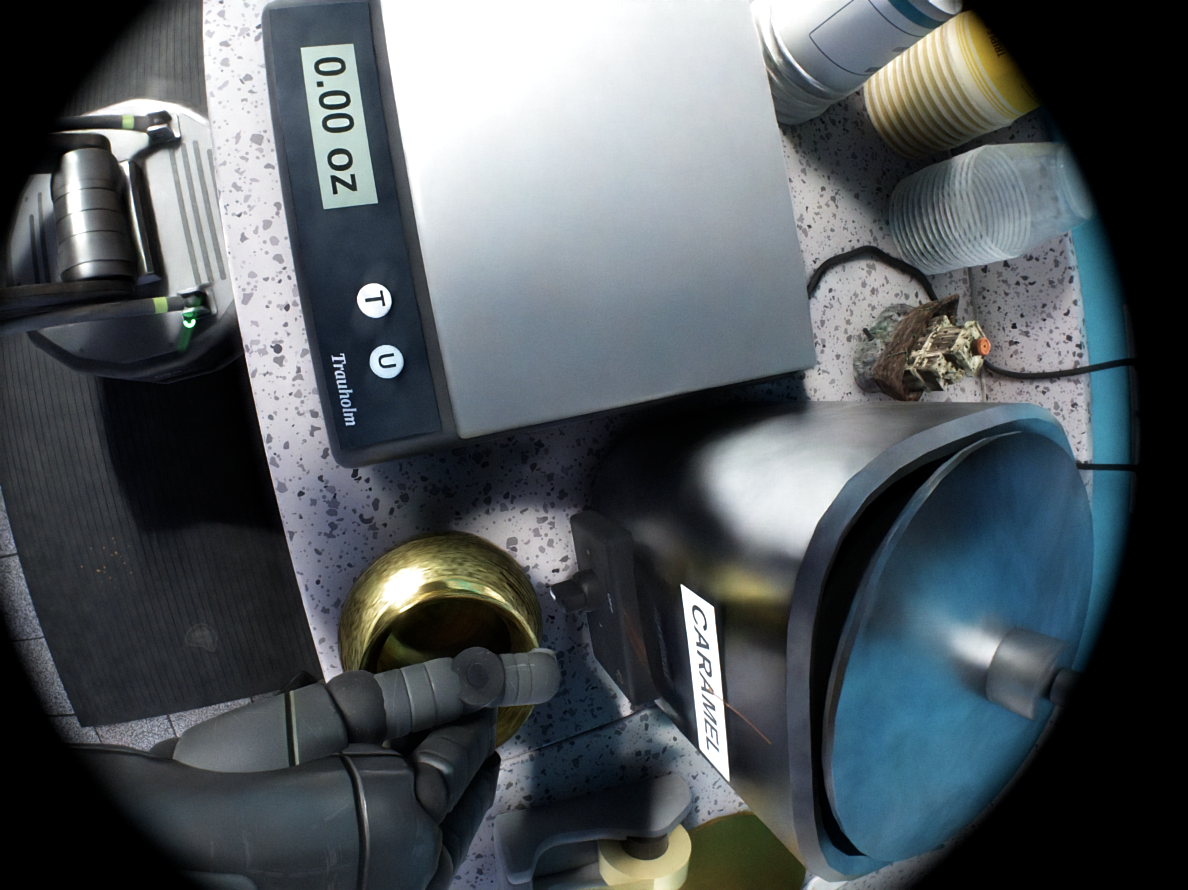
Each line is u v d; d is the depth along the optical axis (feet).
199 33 3.285
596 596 0.936
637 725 1.213
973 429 0.574
